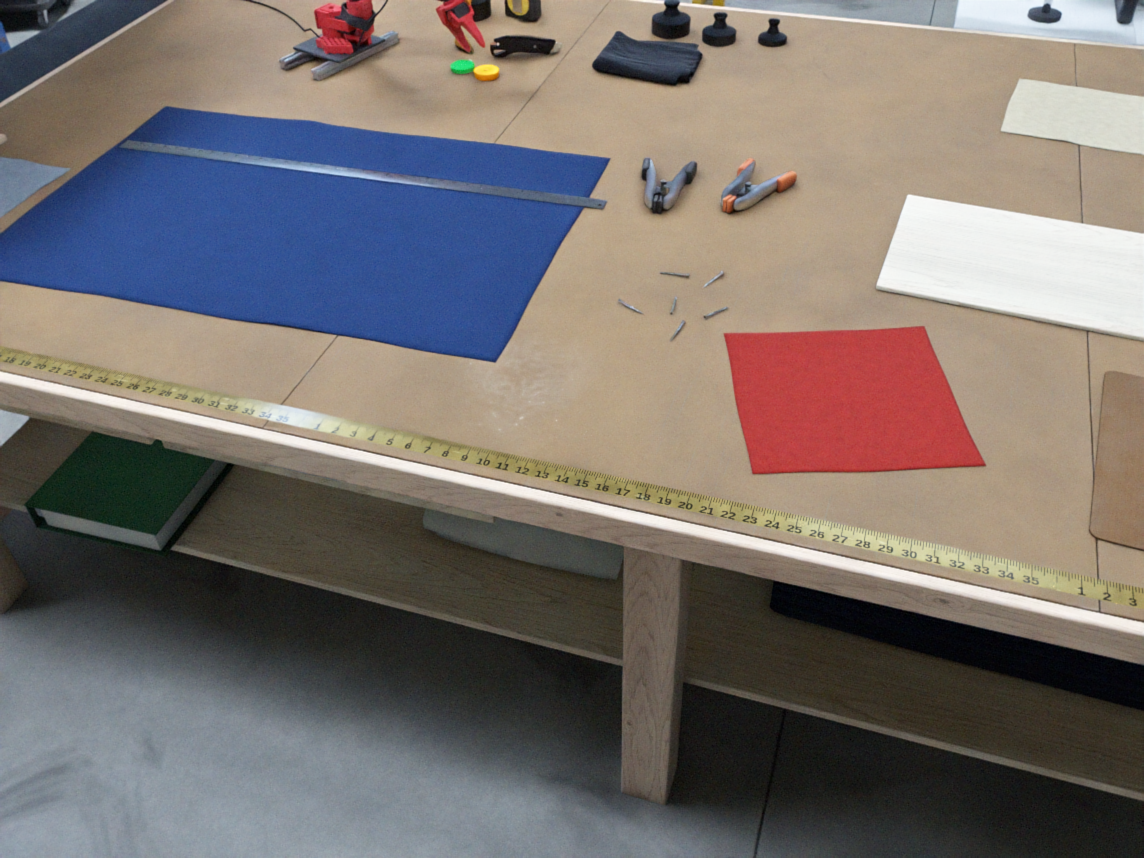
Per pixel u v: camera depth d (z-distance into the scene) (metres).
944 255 1.605
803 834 1.763
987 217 1.683
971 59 2.150
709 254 1.638
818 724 1.917
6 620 2.141
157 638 2.098
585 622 1.767
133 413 1.401
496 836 1.774
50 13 4.644
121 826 1.804
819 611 1.738
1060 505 1.225
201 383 1.432
